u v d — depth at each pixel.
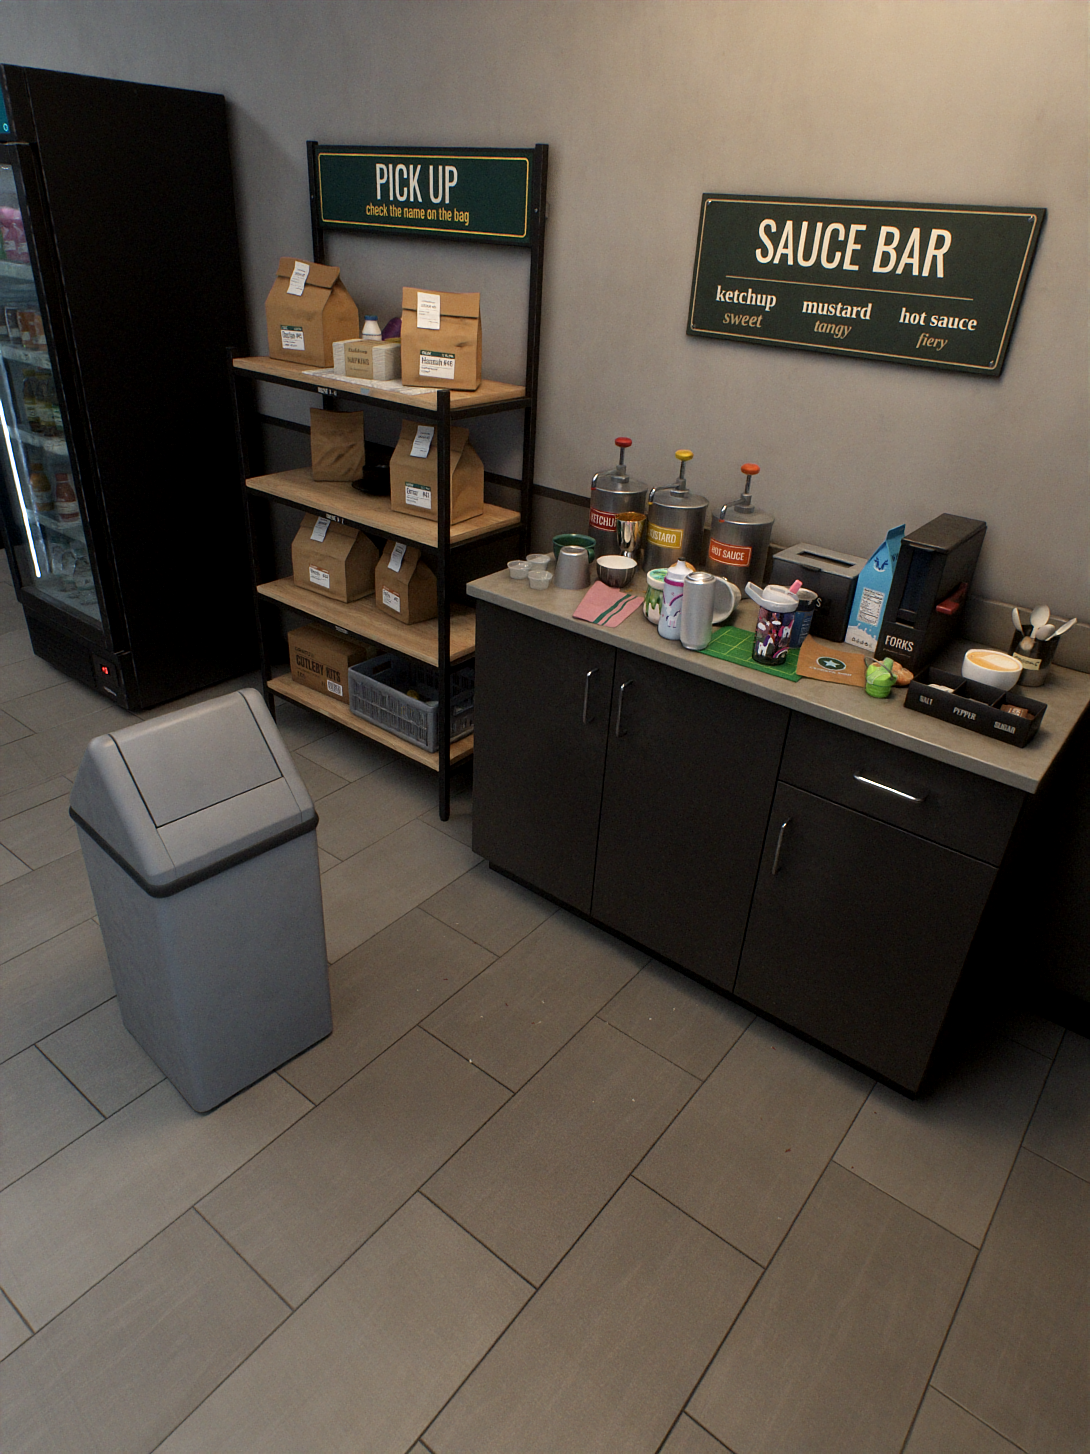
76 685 3.647
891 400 2.053
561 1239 1.786
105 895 1.907
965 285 1.873
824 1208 1.871
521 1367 1.586
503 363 2.666
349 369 2.575
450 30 2.391
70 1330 1.600
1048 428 1.886
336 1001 2.285
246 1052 1.996
